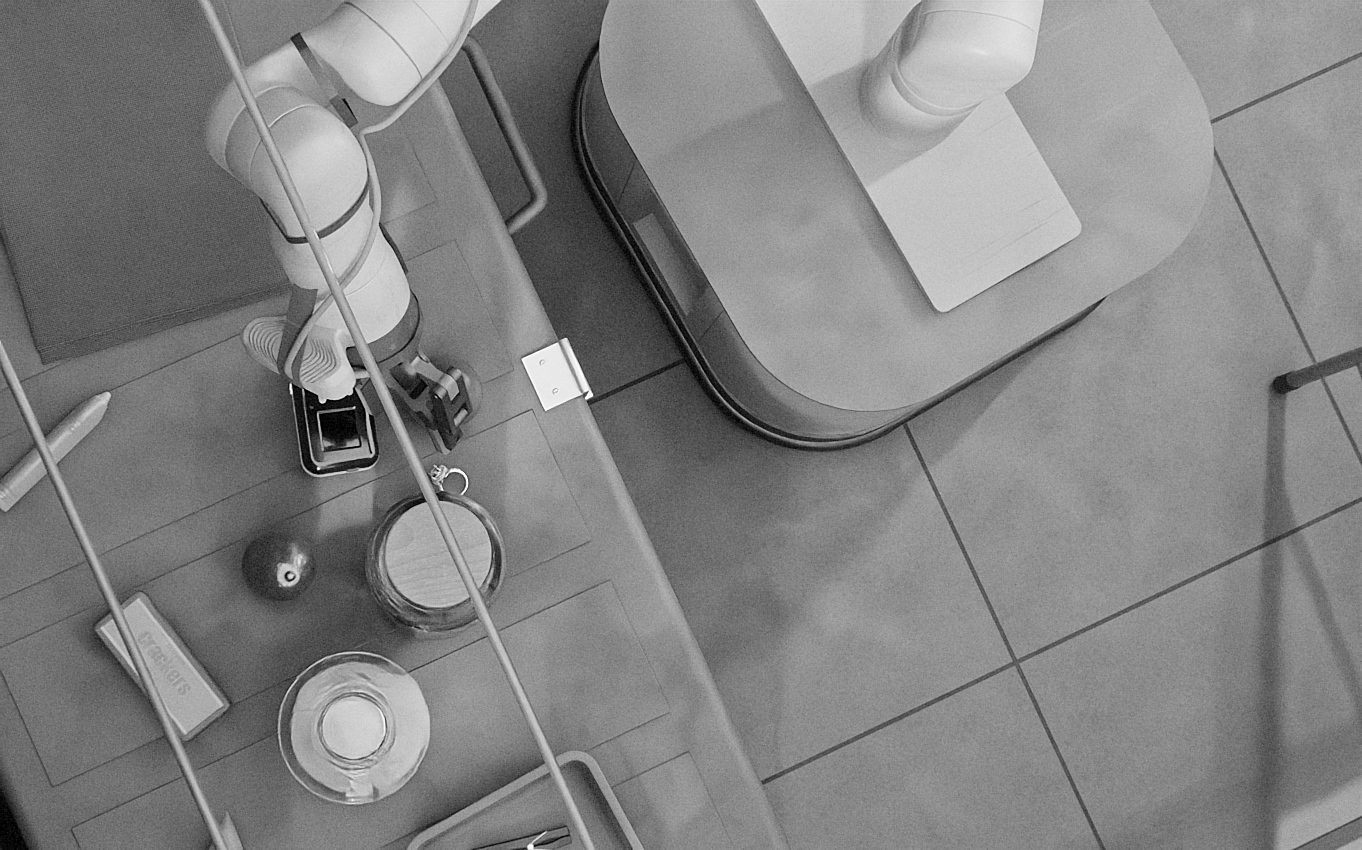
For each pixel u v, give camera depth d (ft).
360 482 6.786
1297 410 8.870
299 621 6.732
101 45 6.813
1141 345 8.841
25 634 6.670
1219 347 8.866
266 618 6.725
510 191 8.691
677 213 7.734
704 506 8.650
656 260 8.424
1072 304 7.819
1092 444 8.793
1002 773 8.657
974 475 8.745
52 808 6.635
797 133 7.791
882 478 8.715
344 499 6.773
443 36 5.713
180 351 6.775
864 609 8.667
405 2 5.660
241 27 6.866
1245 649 8.774
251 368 6.783
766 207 7.761
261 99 5.642
